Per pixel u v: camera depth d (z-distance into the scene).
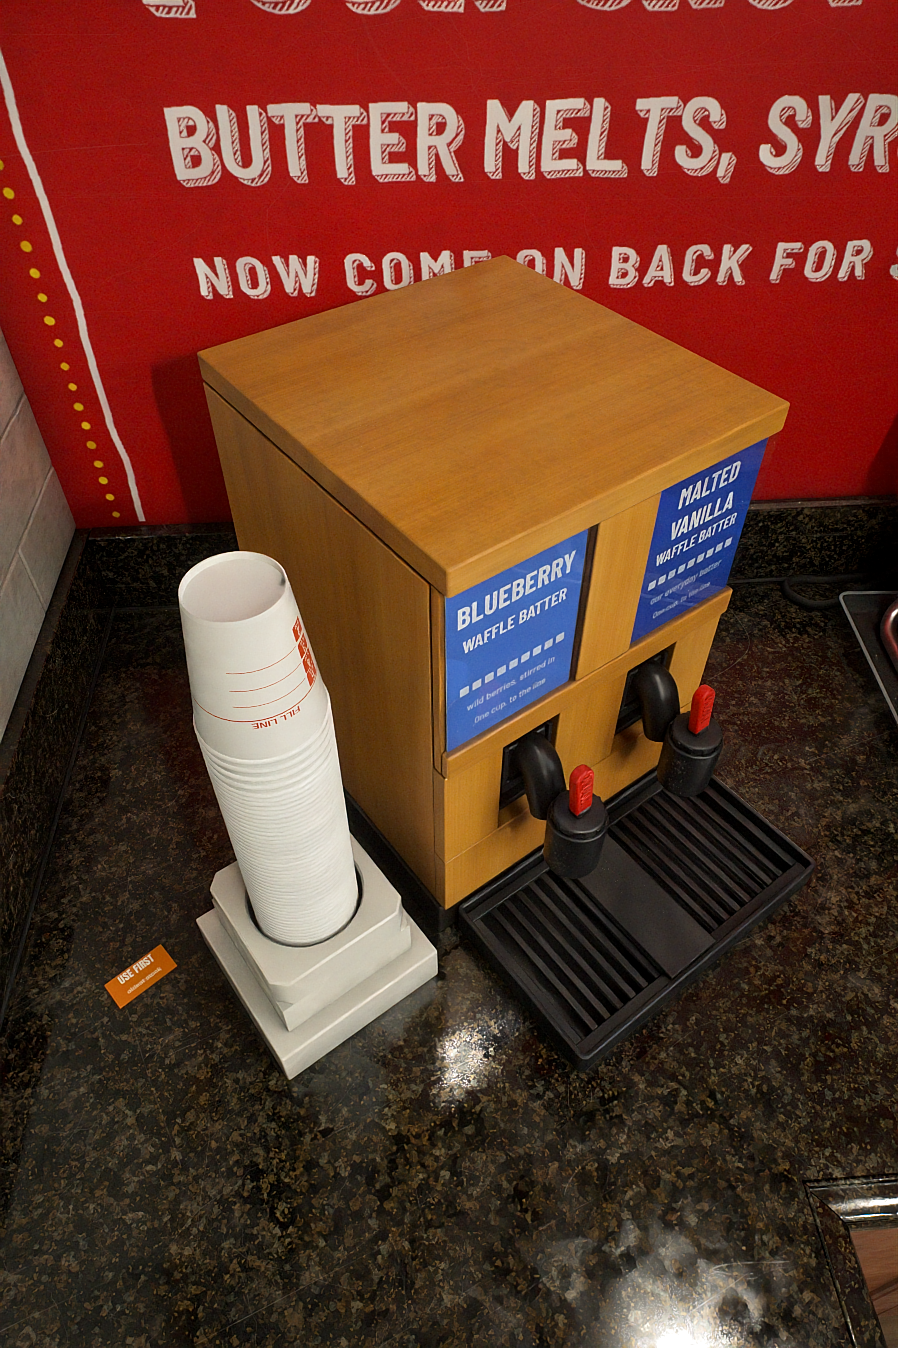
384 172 0.704
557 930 0.708
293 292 0.768
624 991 0.675
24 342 0.783
